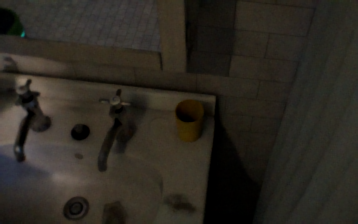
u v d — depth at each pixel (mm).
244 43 862
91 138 989
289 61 891
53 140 981
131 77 993
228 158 1262
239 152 1226
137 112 1043
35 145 983
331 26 512
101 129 1007
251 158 1247
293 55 875
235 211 1590
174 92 1001
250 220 1643
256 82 959
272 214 860
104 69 979
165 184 925
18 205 1019
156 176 978
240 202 1517
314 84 598
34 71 1014
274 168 863
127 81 1007
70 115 1028
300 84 706
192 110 988
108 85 1005
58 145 977
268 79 946
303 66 680
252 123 1096
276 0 764
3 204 1013
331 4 547
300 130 690
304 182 599
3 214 999
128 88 1002
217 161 1285
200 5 793
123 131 967
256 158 1244
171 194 909
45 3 607
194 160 965
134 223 1004
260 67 916
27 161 1032
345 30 438
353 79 402
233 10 794
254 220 1222
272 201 842
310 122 584
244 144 1186
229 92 1000
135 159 974
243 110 1054
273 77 939
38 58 972
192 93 1003
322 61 557
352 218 377
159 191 995
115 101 887
